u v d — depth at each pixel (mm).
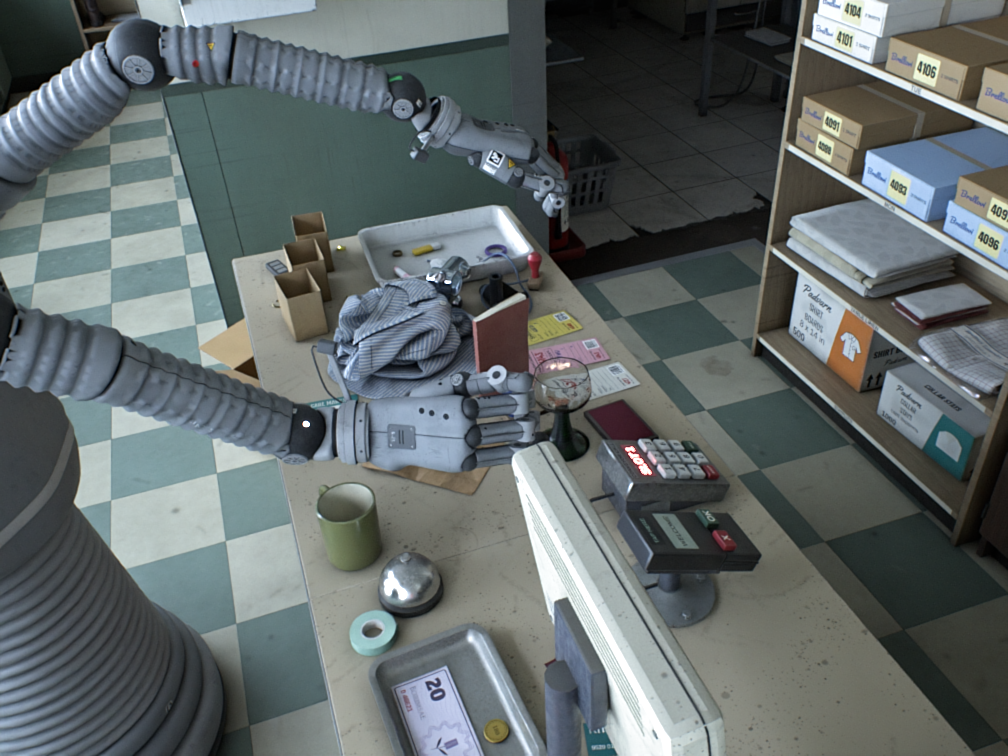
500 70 2980
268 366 1653
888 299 2588
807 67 2575
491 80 2989
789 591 1174
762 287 2987
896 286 2598
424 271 1902
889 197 2338
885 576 2345
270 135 2855
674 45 6004
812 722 1026
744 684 1069
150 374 1066
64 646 1693
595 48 6062
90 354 1017
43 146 1505
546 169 1641
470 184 3167
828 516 2523
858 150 2430
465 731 1033
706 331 3290
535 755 998
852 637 1114
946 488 2448
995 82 1952
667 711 613
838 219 2763
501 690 1070
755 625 1134
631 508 1265
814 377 2870
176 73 1451
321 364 1649
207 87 2718
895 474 2619
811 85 2612
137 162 4891
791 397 2954
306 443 1221
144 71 1434
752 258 3696
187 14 2463
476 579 1216
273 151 2885
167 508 2701
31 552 1572
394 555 1260
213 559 2524
